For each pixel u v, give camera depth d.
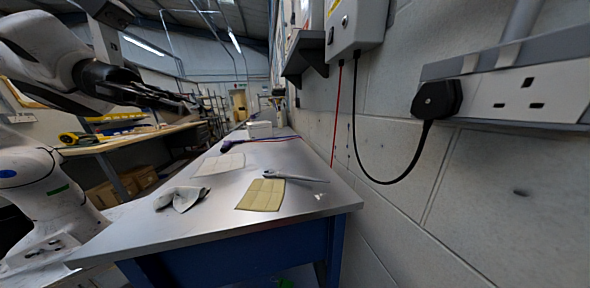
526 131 0.155
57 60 0.208
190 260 0.405
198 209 0.373
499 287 0.188
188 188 0.403
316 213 0.348
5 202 1.065
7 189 0.364
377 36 0.308
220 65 6.611
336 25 0.363
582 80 0.107
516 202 0.167
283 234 0.446
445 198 0.237
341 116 0.546
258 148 0.872
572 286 0.140
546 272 0.153
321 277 0.917
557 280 0.147
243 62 6.755
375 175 0.397
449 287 0.247
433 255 0.267
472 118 0.168
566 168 0.136
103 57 0.234
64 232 0.456
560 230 0.143
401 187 0.319
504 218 0.177
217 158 0.738
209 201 0.402
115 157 1.842
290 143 0.942
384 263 0.403
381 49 0.329
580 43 0.107
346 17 0.314
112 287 0.926
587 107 0.108
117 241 0.293
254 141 1.015
